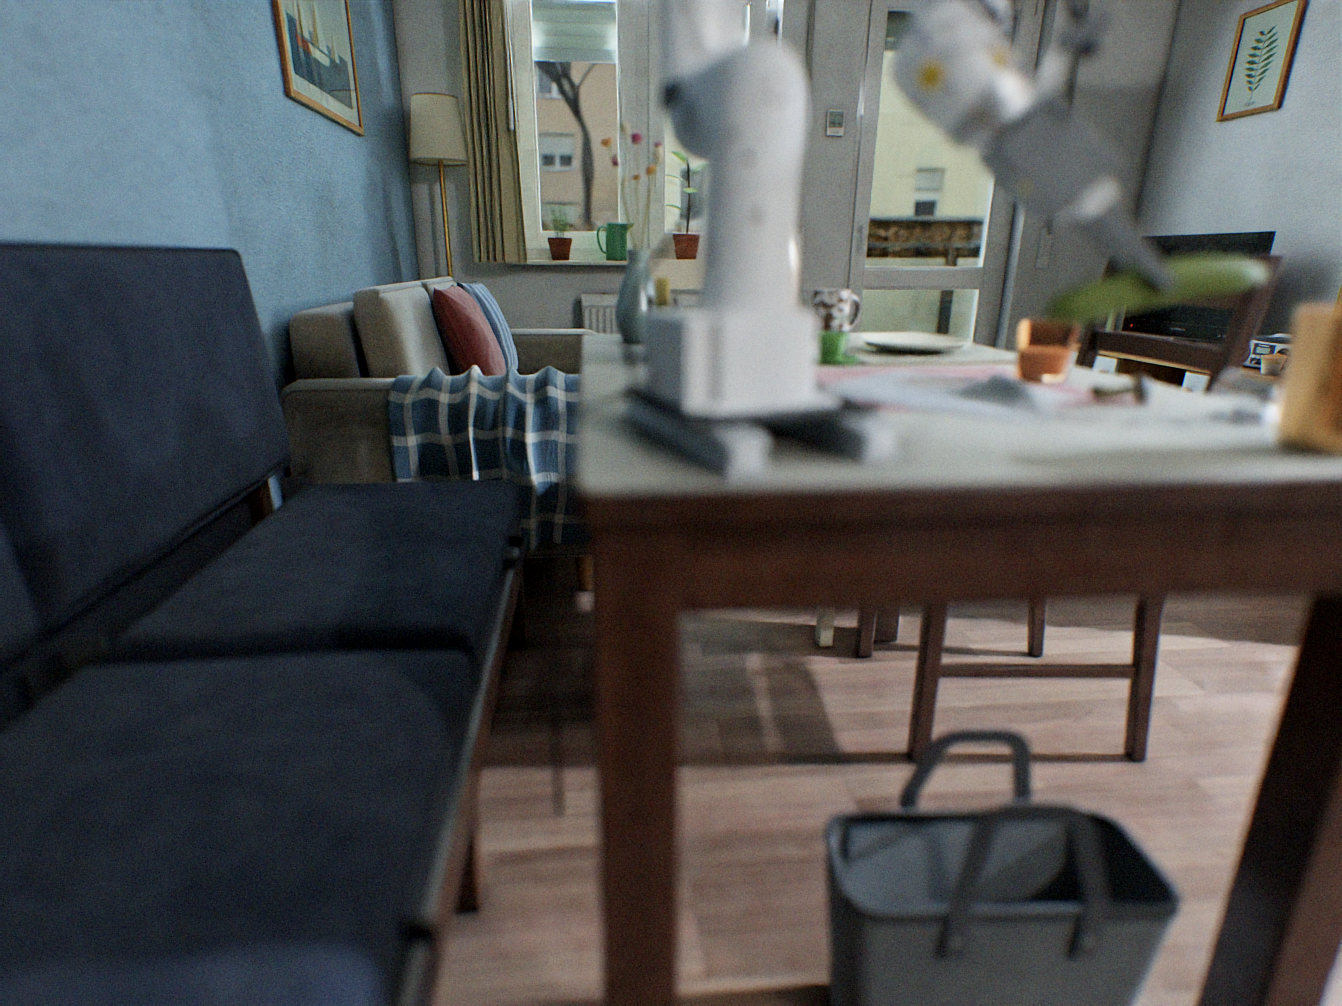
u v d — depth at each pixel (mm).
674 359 631
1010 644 1849
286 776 715
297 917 561
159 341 1174
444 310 2331
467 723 925
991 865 949
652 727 609
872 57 3574
